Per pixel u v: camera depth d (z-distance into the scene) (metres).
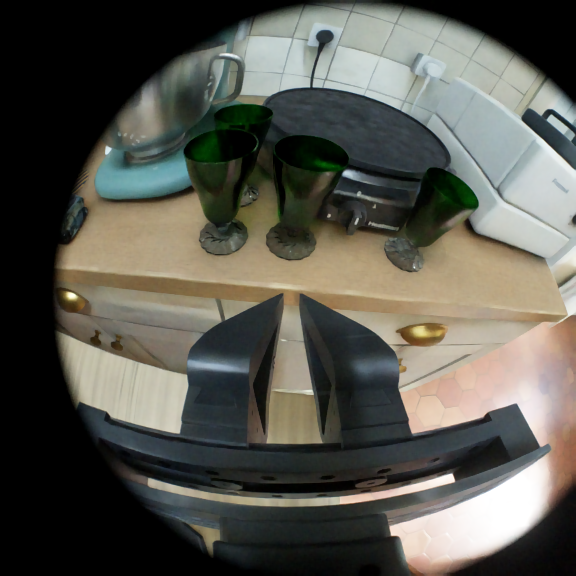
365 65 0.457
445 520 0.878
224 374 0.065
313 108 0.336
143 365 0.210
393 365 0.075
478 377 1.360
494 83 0.459
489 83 0.463
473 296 0.338
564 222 0.359
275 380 0.758
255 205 0.304
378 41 0.393
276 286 0.260
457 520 0.884
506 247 0.442
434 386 1.254
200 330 0.390
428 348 0.543
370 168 0.279
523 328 0.510
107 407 0.169
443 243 0.375
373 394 0.073
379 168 0.279
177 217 0.261
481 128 0.358
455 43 0.373
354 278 0.291
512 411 0.072
